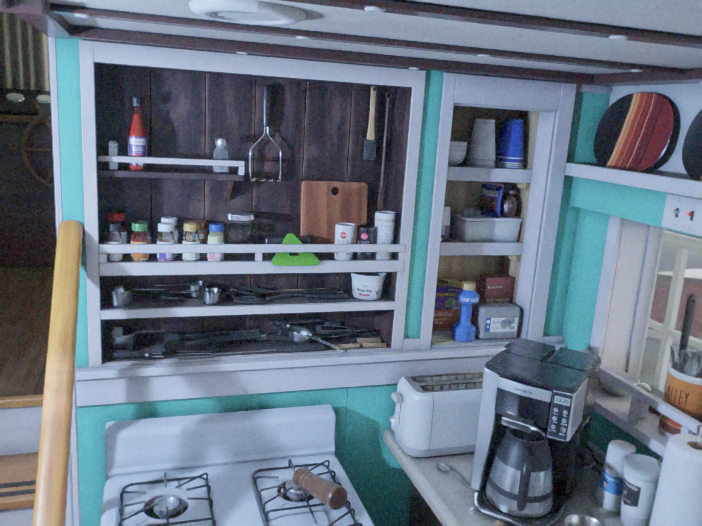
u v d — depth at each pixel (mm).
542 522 1519
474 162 1976
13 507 1762
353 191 1892
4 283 3082
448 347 1962
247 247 1698
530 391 1490
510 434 1551
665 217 1607
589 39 1132
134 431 1652
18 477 1863
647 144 1761
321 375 1843
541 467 1518
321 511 1552
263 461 1746
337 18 1070
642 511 1528
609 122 1907
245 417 1753
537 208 1974
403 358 1889
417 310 1907
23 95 3457
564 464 1618
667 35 994
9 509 1783
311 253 1774
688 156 1610
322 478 1553
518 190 2081
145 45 1525
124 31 1451
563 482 1627
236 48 1530
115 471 1643
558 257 2012
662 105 1722
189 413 1770
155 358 1726
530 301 2019
